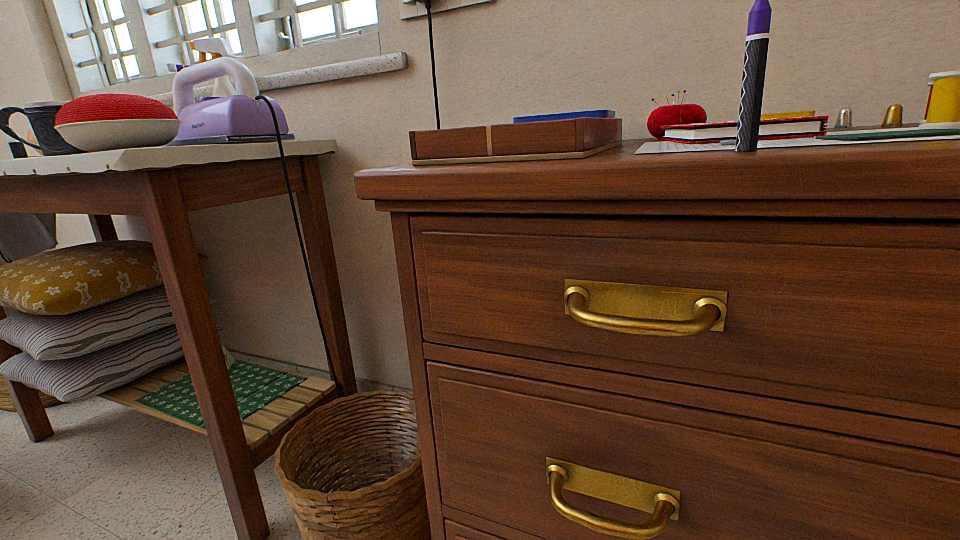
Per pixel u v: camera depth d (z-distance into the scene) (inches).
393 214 15.86
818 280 10.73
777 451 12.32
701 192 10.60
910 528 11.45
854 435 11.69
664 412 13.55
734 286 11.57
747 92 10.88
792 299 11.09
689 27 24.84
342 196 39.22
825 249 10.49
